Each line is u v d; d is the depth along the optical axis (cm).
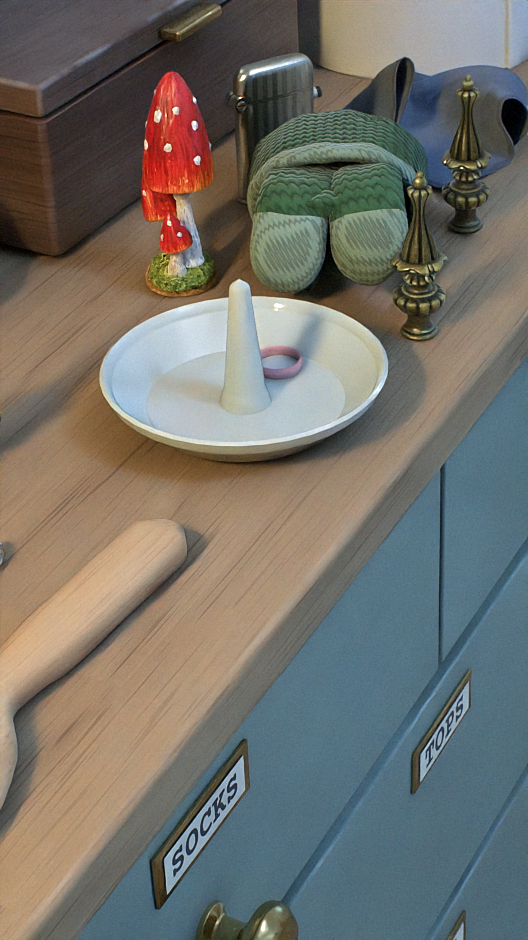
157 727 64.9
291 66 93.9
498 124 98.3
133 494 76.2
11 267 92.1
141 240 93.8
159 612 70.0
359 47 108.0
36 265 92.2
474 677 96.7
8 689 64.9
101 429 80.2
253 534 73.7
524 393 93.4
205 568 72.1
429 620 88.4
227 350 78.9
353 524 74.1
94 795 62.4
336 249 85.8
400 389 81.8
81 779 63.0
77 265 92.0
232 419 79.5
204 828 70.2
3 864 60.0
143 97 94.6
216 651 68.1
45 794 62.5
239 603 70.3
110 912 65.4
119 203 95.1
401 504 77.8
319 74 109.6
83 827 61.2
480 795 102.5
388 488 76.2
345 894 86.6
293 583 71.1
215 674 67.1
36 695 66.5
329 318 83.1
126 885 66.0
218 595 70.7
